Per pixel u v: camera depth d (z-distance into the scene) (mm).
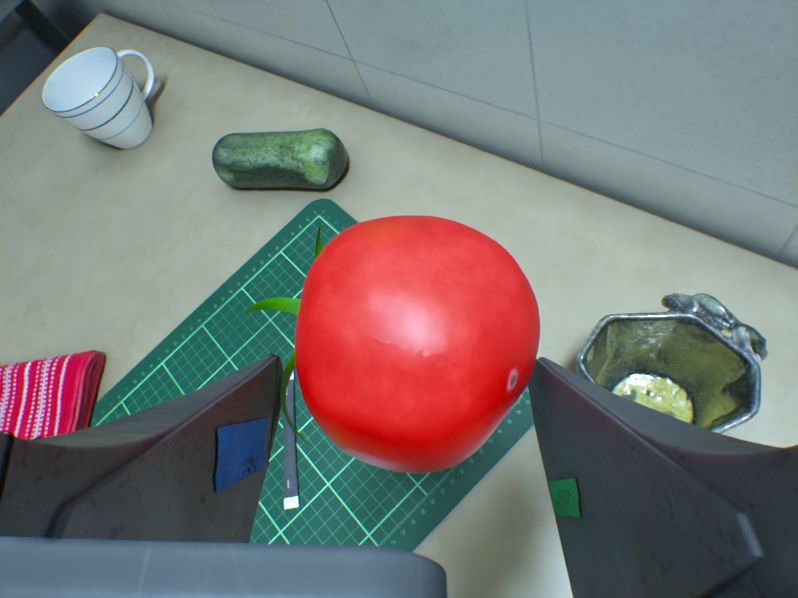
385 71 535
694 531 71
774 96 316
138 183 651
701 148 383
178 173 639
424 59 483
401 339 114
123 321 568
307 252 540
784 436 373
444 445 122
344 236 132
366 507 424
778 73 303
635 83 369
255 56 673
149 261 594
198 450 96
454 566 393
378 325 116
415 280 118
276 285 533
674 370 354
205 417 99
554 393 129
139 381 529
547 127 463
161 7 712
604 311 442
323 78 620
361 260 123
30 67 888
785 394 383
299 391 480
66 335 581
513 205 504
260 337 514
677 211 455
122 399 525
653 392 362
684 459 75
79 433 82
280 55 633
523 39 395
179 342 535
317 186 551
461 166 538
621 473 93
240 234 575
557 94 422
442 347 114
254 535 438
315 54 585
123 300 580
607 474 99
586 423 109
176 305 559
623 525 93
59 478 61
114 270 602
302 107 631
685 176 415
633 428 91
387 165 562
